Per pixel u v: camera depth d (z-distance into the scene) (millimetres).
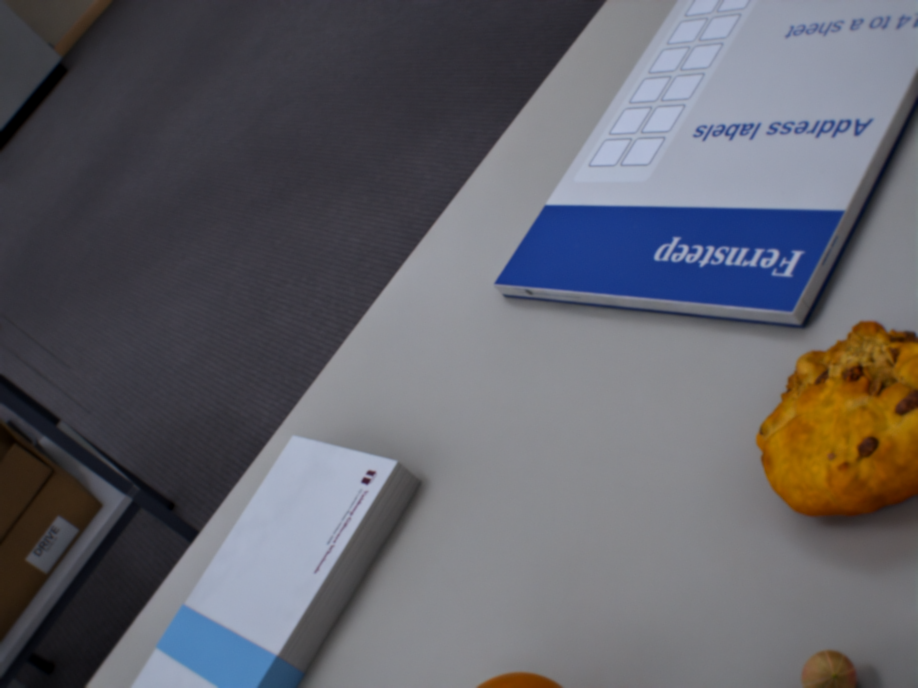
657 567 529
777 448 483
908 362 461
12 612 1870
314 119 3233
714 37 745
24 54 5606
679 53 759
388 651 605
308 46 3648
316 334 2483
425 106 2837
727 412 560
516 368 685
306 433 783
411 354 763
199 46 4461
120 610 2303
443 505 650
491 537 610
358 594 648
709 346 596
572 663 525
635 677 498
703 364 591
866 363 480
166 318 3037
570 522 581
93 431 2902
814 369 496
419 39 3121
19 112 5699
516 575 582
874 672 428
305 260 2729
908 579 444
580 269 683
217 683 639
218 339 2765
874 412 455
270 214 3020
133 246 3534
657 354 617
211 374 2677
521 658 546
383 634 615
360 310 2429
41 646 2416
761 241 600
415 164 2679
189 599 709
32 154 5164
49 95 5722
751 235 607
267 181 3170
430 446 690
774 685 453
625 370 625
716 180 654
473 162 2515
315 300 2578
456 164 2557
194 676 658
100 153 4421
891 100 601
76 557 1878
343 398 781
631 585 532
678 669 487
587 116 808
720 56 727
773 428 494
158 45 4892
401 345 777
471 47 2884
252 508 727
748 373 567
